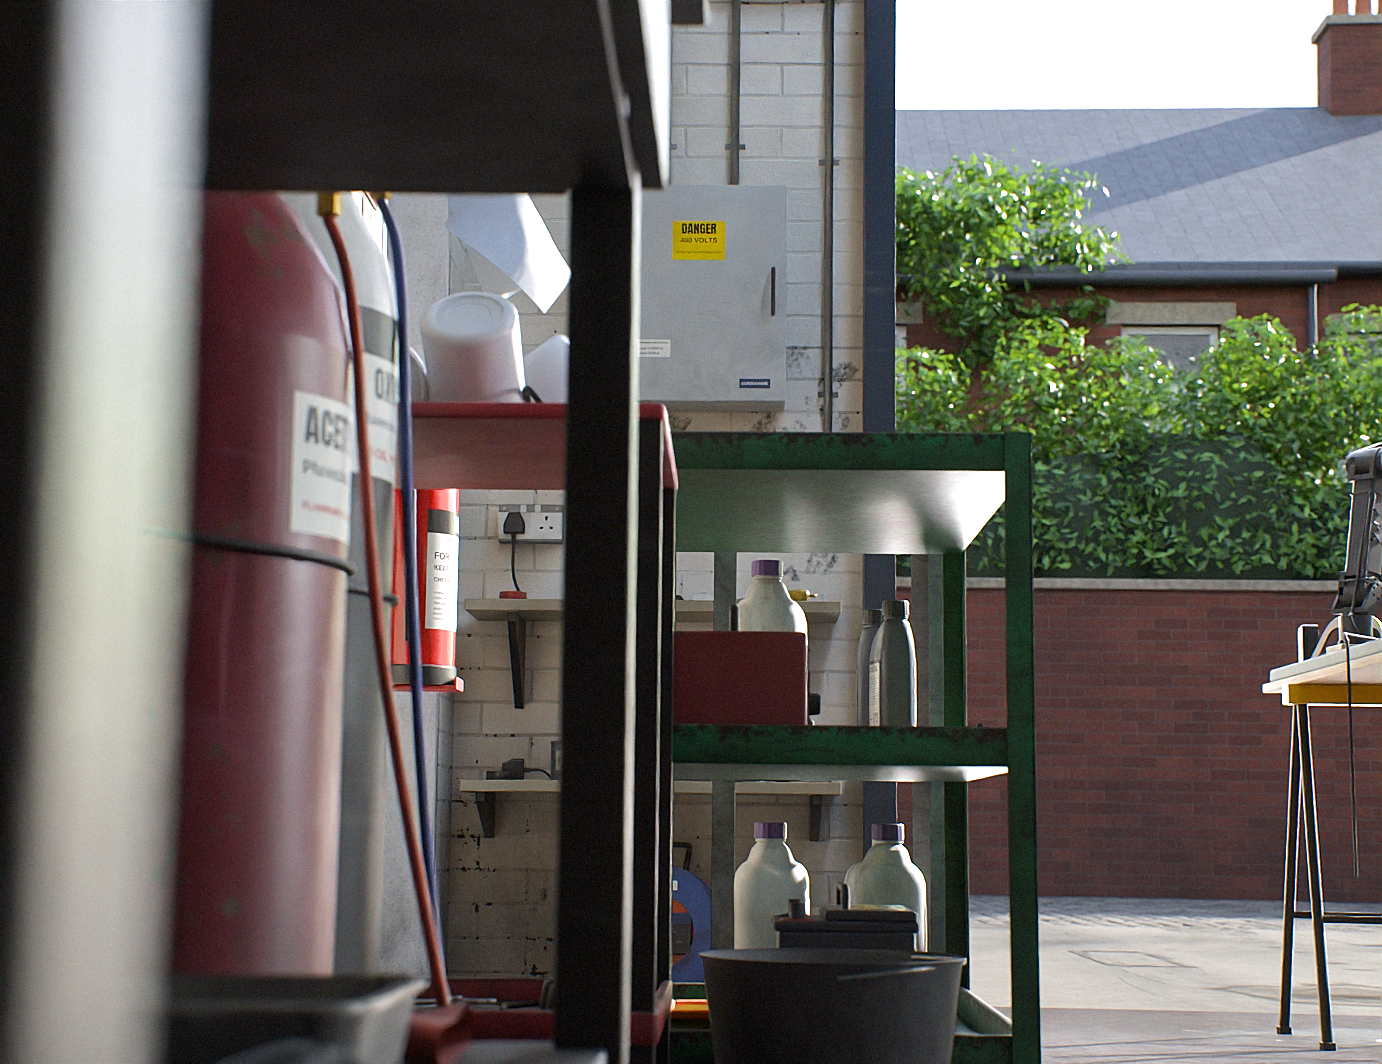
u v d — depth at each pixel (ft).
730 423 17.118
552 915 16.650
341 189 4.331
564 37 3.490
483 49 3.548
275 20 3.438
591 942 4.172
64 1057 0.712
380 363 6.197
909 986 7.369
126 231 0.772
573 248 4.347
